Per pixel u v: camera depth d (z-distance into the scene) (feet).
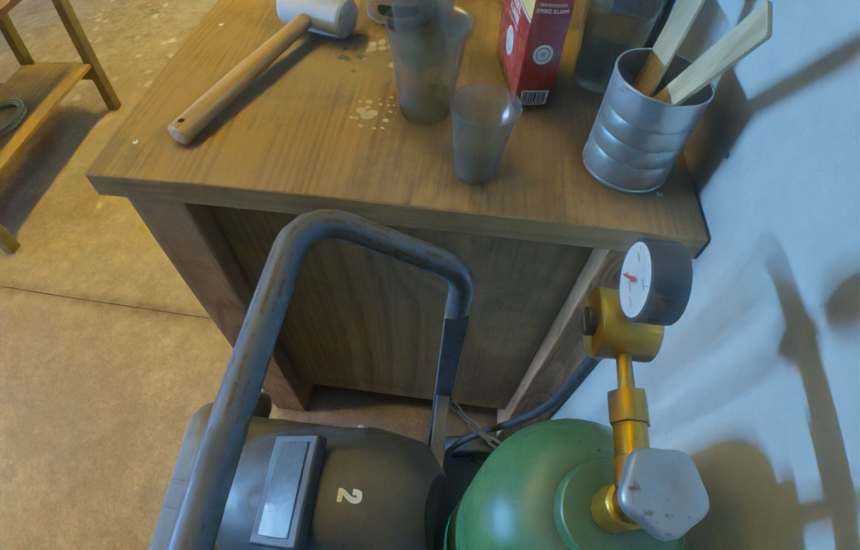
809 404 1.036
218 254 2.227
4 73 7.288
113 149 1.806
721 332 1.471
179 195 1.770
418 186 1.706
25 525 3.542
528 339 2.729
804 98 1.149
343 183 1.708
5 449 3.889
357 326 2.880
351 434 1.900
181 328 4.641
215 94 1.851
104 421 4.092
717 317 1.506
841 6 0.981
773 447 1.141
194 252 2.198
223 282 2.403
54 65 5.924
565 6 1.594
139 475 3.846
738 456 1.284
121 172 1.732
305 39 2.249
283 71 2.095
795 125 1.186
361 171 1.744
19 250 5.151
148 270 5.021
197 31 2.306
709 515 1.372
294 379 3.701
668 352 1.824
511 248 2.046
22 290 4.865
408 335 2.892
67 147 6.144
